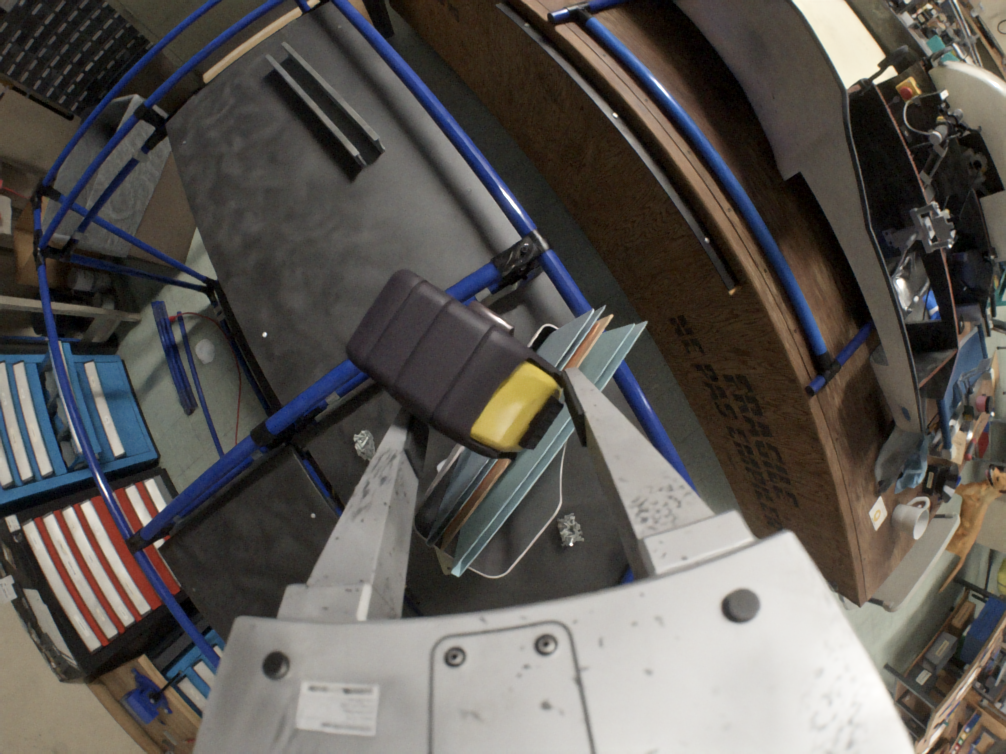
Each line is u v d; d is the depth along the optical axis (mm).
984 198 363
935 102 286
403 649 54
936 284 430
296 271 586
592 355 320
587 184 1086
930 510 704
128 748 615
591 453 130
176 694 767
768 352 755
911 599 1576
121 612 826
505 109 1206
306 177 580
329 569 89
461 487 312
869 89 348
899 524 662
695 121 665
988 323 599
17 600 527
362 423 596
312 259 586
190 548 605
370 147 579
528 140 1232
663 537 76
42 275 508
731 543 69
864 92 362
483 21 856
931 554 683
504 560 329
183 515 620
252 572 606
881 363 606
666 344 1284
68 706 502
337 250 585
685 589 53
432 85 1444
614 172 908
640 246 1044
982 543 1323
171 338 1454
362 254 586
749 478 1183
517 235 586
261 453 614
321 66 570
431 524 335
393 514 110
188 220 1389
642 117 665
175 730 739
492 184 506
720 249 721
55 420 996
